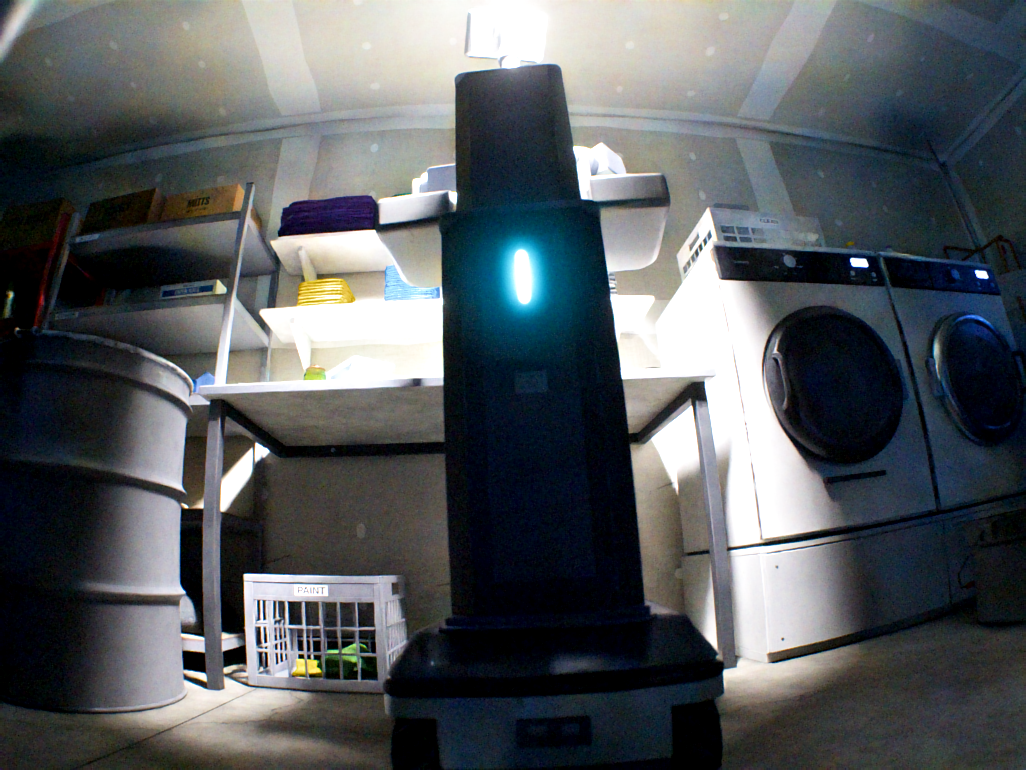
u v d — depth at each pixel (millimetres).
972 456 1603
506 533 780
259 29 2089
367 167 2664
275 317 2108
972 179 2793
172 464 1303
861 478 1540
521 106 1041
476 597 759
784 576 1446
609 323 893
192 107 2462
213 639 1356
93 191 2570
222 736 907
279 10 2011
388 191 2623
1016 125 2305
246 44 2156
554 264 898
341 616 2028
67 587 933
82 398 1075
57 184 2582
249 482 2162
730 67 2485
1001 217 2602
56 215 2072
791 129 2907
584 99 2738
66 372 1061
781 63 2423
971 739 531
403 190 2628
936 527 1508
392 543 2130
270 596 1489
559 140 1012
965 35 1990
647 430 2144
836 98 2621
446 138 2746
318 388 1555
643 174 1110
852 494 1540
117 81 2157
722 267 1741
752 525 1557
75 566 970
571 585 753
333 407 1715
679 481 2174
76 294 2353
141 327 2007
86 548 1000
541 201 966
